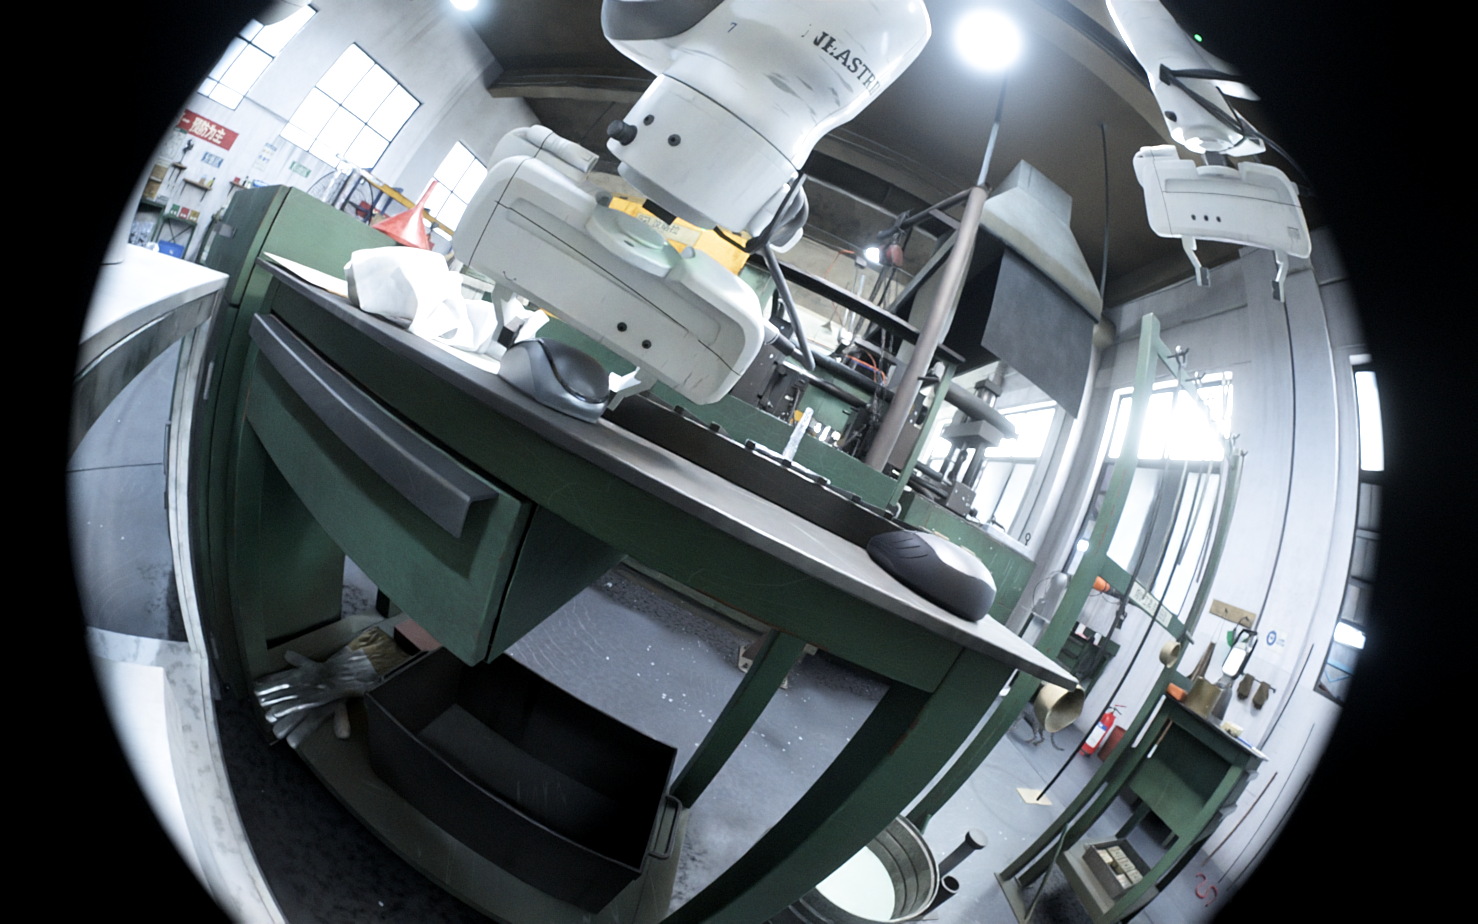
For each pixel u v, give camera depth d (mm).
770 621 197
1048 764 1568
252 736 250
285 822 181
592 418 233
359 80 2142
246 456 253
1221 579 1370
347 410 182
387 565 216
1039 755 1676
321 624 535
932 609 175
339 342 211
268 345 191
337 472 217
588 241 184
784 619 197
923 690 205
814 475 327
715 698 1328
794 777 1044
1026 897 537
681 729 1083
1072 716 550
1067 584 2756
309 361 197
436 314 262
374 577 218
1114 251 3352
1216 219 91
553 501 202
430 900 264
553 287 199
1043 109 2213
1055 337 2064
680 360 235
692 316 217
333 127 2437
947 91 2869
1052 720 582
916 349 1565
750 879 222
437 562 211
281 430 224
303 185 2629
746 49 100
